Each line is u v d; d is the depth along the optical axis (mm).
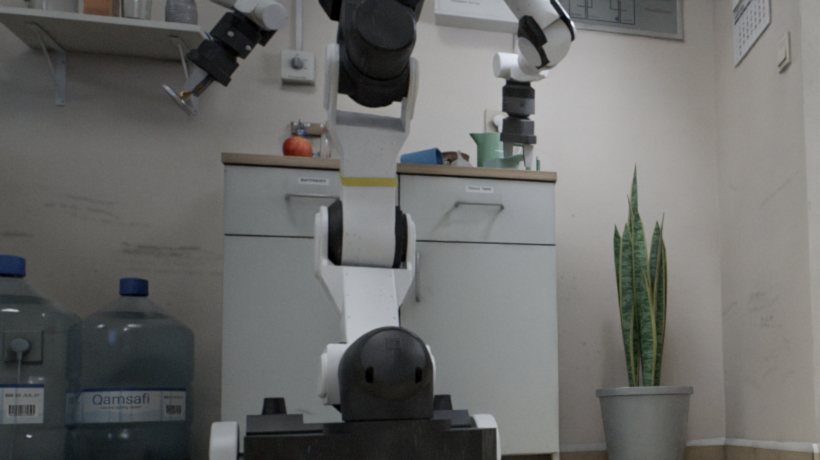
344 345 1597
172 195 2387
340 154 1853
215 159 2428
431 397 1525
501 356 2249
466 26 2665
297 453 1373
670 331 2813
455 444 1495
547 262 2307
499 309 2257
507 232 2280
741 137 2661
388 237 1838
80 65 2341
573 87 2775
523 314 2276
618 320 2761
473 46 2683
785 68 2298
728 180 2794
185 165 2403
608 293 2757
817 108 2191
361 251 1824
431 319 2201
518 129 2307
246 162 2088
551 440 2273
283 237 2125
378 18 1604
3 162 2268
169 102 2403
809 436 2158
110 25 2189
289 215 2115
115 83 2364
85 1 2184
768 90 2425
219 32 1998
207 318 2390
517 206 2294
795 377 2246
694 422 2814
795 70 2230
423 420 1472
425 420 1474
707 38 2938
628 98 2831
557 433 2280
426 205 2220
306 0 2538
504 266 2270
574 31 2085
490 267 2259
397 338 1473
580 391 2704
